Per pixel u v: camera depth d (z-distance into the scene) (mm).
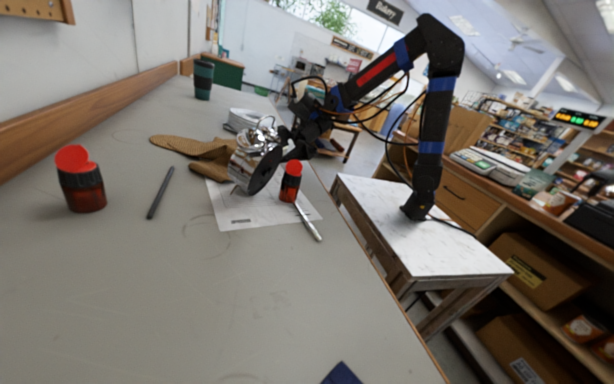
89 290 222
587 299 1241
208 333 222
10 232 247
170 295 241
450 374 1172
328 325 266
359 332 271
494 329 1216
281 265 322
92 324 200
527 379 1070
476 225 1237
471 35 7384
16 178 311
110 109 552
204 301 247
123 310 217
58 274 226
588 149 5751
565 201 960
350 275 346
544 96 8714
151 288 241
